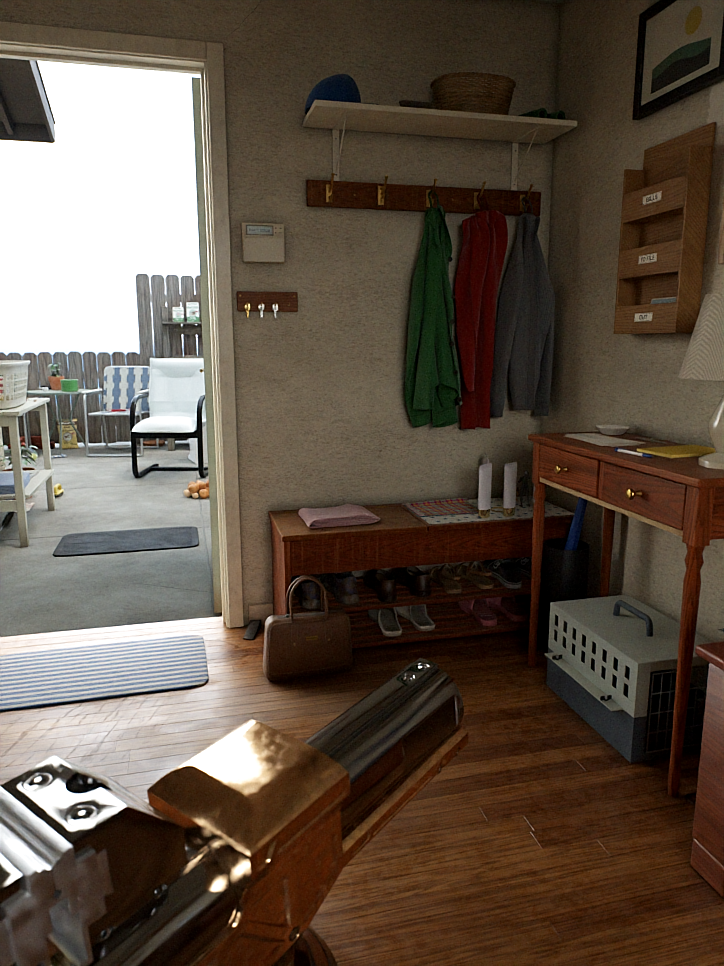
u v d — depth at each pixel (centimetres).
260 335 259.0
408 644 260.3
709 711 142.2
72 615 288.5
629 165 228.2
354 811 121.7
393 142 258.0
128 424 762.2
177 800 107.9
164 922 94.3
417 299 257.3
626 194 218.4
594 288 250.6
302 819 105.9
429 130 253.6
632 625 205.8
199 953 96.4
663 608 222.4
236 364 258.8
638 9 220.2
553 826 162.6
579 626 208.2
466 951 129.4
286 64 244.4
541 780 179.6
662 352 217.0
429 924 135.4
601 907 139.4
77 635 268.8
